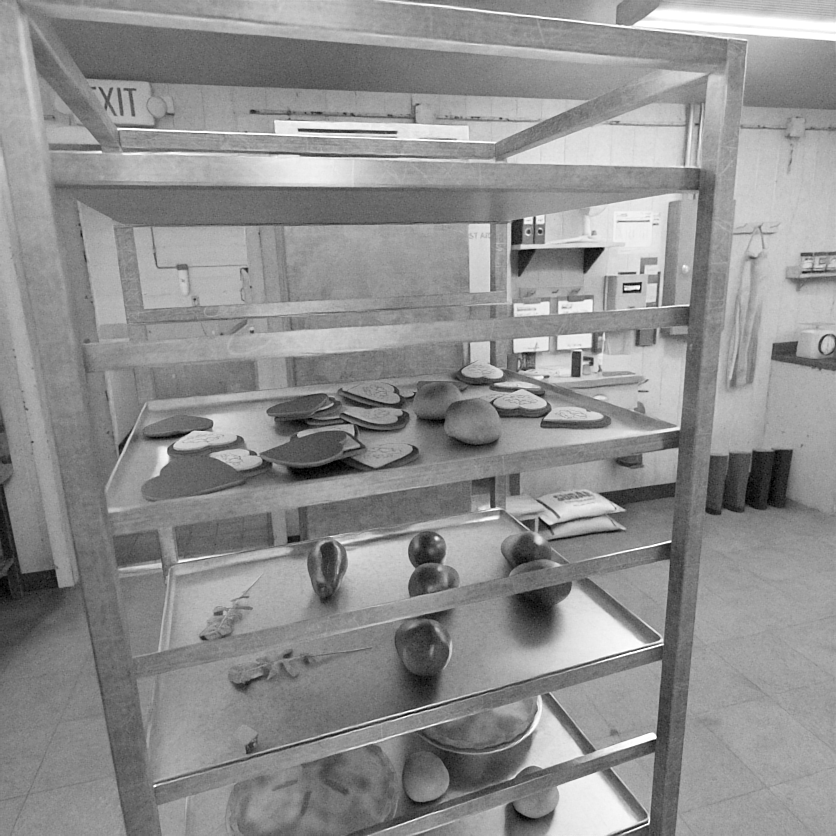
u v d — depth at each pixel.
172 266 6.213
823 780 1.763
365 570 0.982
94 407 3.563
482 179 0.539
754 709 2.046
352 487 0.562
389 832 0.666
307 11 0.442
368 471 0.615
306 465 0.601
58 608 2.802
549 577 0.663
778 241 3.652
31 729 2.059
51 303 0.429
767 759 1.843
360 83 2.782
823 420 3.509
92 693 2.227
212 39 2.365
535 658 0.751
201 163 0.463
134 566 3.183
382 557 1.023
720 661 2.294
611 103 0.729
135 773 0.526
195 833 0.835
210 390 6.587
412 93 2.913
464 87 2.904
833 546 3.157
